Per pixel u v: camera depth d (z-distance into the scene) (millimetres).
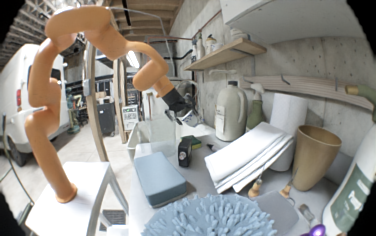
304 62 229
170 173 253
